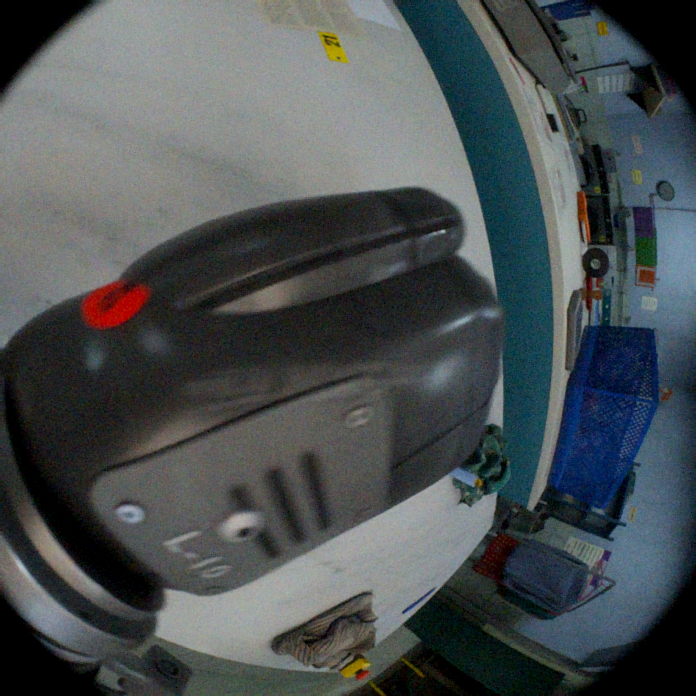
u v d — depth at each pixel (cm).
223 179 16.7
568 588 99.2
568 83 30.0
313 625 28.0
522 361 53.0
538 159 30.4
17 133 5.5
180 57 11.4
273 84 16.6
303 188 20.4
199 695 80.6
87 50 6.0
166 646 73.3
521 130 29.5
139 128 12.0
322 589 29.1
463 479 35.0
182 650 79.3
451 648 144.9
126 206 13.1
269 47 15.1
